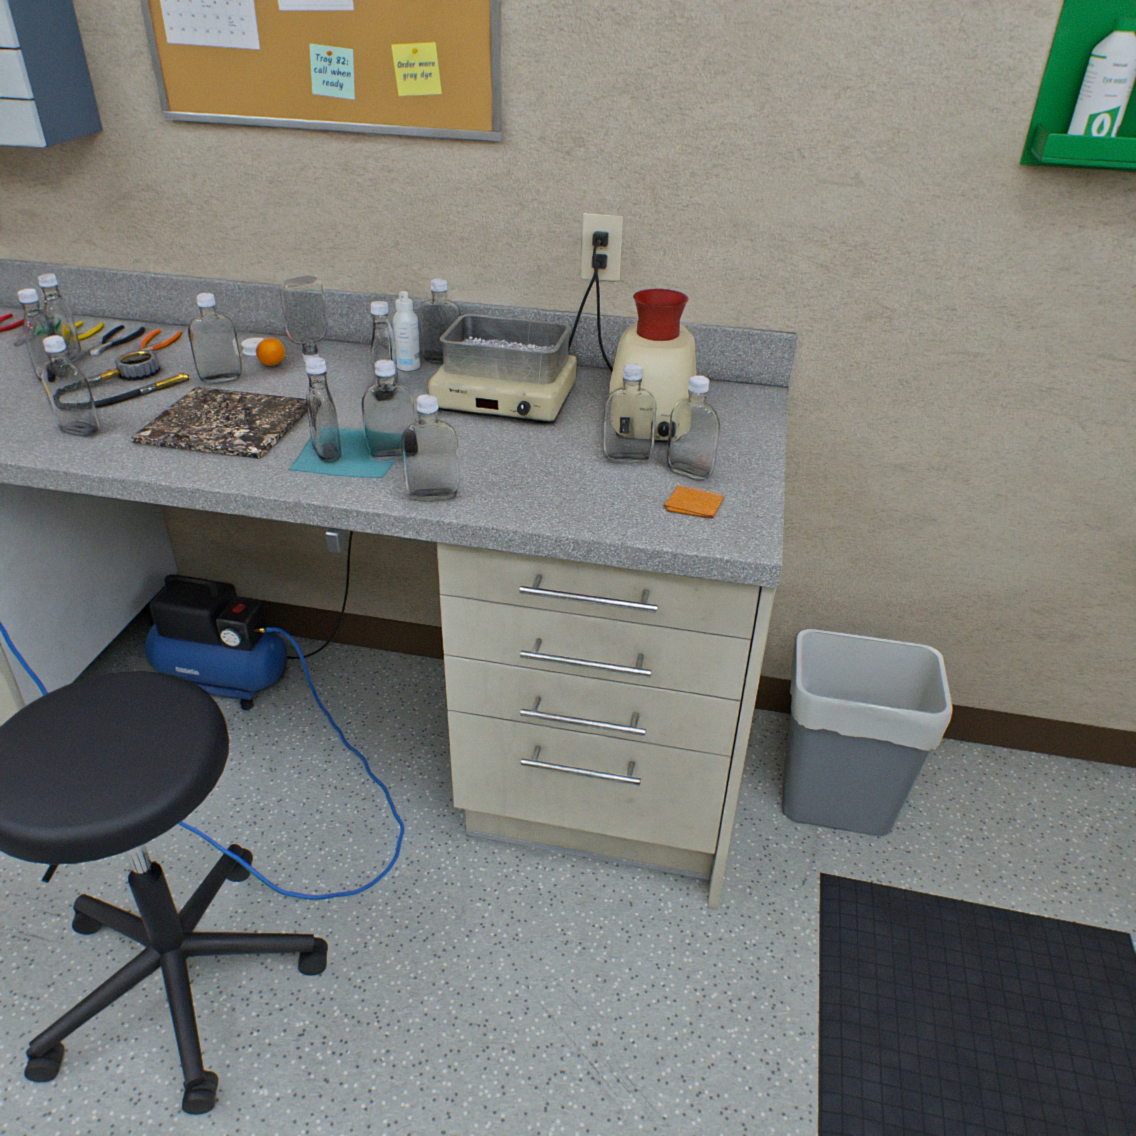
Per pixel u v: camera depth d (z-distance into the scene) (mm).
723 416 1633
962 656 2001
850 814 1870
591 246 1683
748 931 1714
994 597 1907
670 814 1634
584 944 1686
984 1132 1428
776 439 1566
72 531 1940
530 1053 1524
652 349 1514
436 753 2059
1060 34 1371
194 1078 1408
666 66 1506
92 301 1945
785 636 2067
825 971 1647
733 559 1276
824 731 1748
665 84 1520
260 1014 1569
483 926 1712
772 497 1410
